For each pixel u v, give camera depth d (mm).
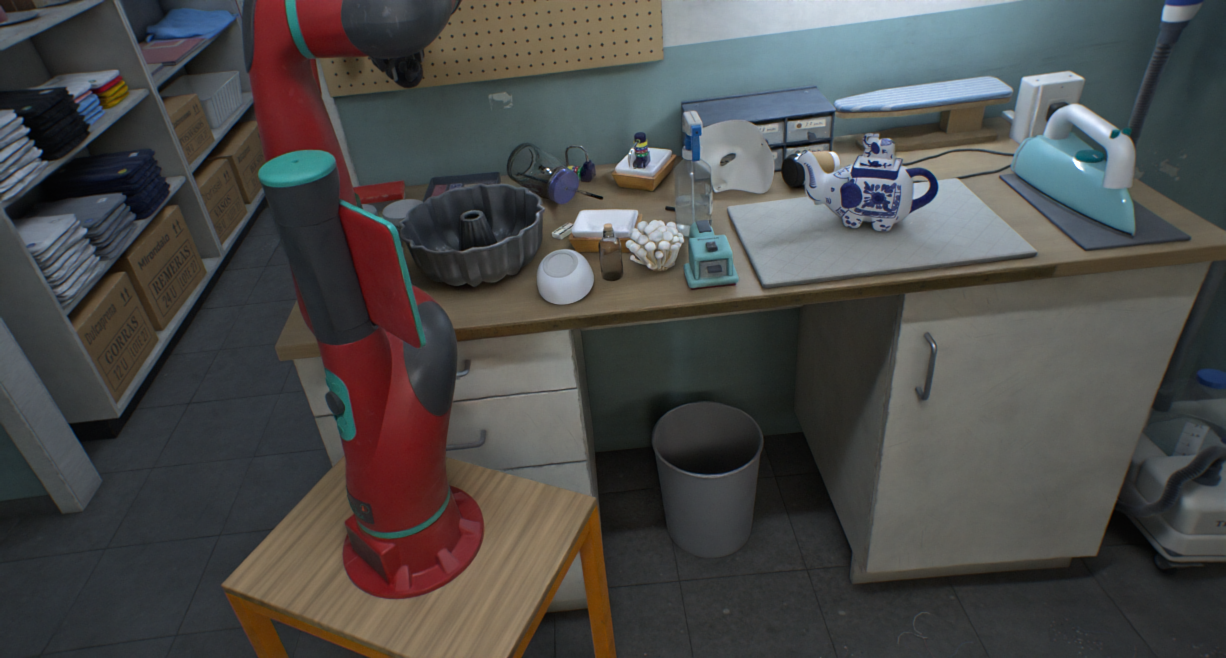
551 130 1785
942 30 1703
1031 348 1448
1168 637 1731
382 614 1122
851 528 1834
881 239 1409
